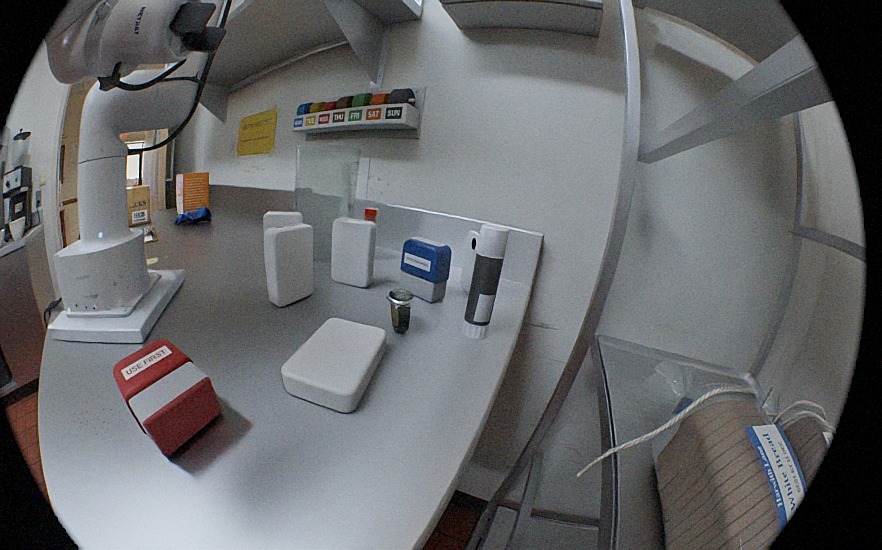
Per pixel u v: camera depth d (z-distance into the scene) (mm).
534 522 555
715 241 320
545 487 607
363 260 381
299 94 683
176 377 121
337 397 171
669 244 376
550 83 410
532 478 457
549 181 463
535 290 521
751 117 64
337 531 92
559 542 466
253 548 66
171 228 584
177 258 389
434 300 379
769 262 240
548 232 486
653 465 165
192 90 200
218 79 742
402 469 140
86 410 69
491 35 427
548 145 447
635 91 288
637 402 265
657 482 143
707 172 302
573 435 540
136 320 176
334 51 596
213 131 988
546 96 422
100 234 151
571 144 426
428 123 539
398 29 506
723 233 307
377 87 567
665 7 184
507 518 581
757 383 208
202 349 199
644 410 248
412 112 511
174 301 258
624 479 161
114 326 151
